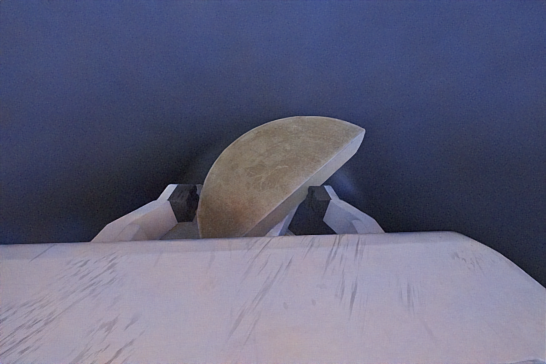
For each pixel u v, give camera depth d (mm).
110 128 83
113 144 90
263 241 59
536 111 65
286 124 131
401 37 68
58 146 71
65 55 54
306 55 85
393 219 161
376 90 95
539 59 56
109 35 56
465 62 67
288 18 68
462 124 85
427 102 87
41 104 58
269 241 59
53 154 71
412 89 86
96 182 95
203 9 60
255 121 152
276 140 122
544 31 51
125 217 72
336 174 197
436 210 122
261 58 86
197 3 58
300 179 102
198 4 58
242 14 64
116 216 118
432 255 59
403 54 74
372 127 122
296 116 134
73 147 76
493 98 71
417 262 57
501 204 90
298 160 109
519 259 88
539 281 83
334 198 97
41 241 80
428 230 131
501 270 57
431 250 61
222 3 60
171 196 87
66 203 85
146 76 74
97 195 99
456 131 89
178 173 164
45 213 79
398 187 144
